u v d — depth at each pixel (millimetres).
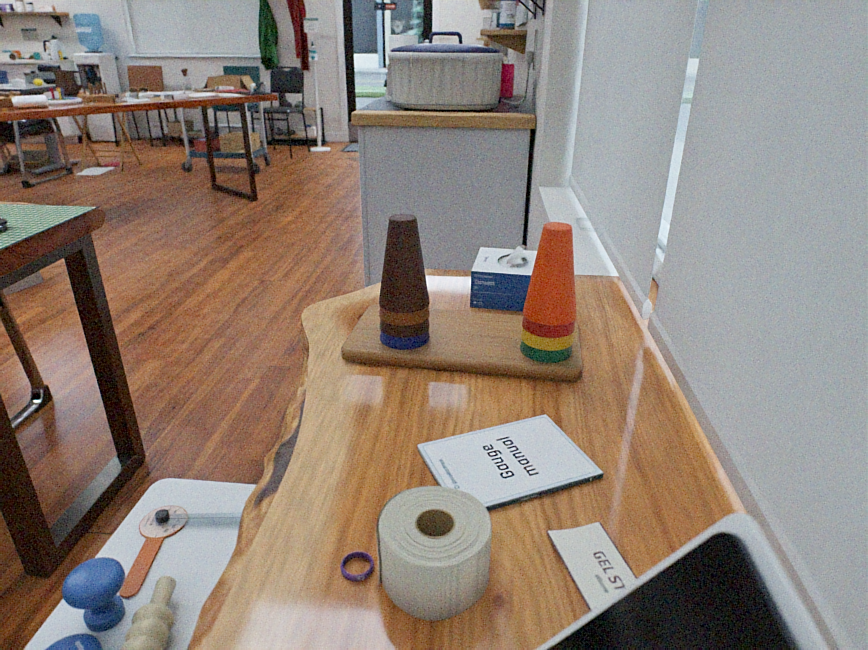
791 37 470
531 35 2247
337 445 606
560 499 538
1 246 1119
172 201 4502
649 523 512
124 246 3524
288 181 5161
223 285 2981
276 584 451
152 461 1739
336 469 572
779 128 484
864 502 358
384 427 635
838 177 400
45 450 1778
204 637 411
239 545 492
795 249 452
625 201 1004
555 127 1622
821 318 413
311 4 6543
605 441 616
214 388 2105
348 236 3738
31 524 1293
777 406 468
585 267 1093
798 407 438
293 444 608
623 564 468
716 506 531
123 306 2738
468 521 442
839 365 390
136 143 6966
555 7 1500
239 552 483
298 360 2294
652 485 556
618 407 674
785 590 254
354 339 781
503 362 729
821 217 418
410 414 658
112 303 2768
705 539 295
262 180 5190
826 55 419
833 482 391
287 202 4500
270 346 2396
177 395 2061
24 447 1790
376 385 712
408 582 413
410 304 733
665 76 804
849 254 384
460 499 462
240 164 5841
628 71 1020
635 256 923
